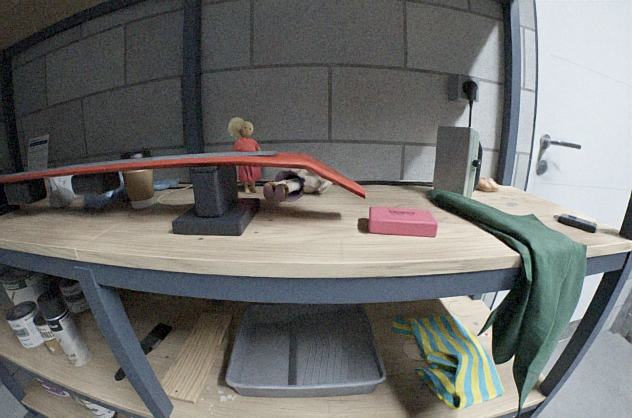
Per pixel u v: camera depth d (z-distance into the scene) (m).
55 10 0.432
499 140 0.623
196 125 0.601
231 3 0.532
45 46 0.538
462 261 0.249
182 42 0.564
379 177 0.671
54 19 0.472
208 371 0.517
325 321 0.663
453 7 0.513
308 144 0.649
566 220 0.323
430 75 0.580
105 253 0.259
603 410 0.533
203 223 0.310
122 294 0.779
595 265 0.255
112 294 0.308
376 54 0.571
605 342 0.838
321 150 0.653
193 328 0.646
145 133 0.644
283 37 0.563
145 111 0.624
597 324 0.292
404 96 0.602
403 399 0.450
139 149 0.659
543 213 0.387
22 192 0.335
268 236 0.316
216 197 0.314
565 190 0.692
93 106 0.615
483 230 0.321
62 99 0.602
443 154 0.485
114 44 0.556
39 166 0.646
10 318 0.422
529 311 0.246
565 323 0.247
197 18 0.522
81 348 0.464
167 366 0.521
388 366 0.544
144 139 0.649
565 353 0.350
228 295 0.272
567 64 0.553
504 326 0.294
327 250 0.279
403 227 0.307
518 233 0.266
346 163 0.662
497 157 0.639
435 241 0.293
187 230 0.313
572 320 0.901
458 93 0.546
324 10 0.538
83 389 0.398
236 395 0.469
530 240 0.248
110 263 0.263
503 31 0.521
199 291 0.272
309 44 0.568
